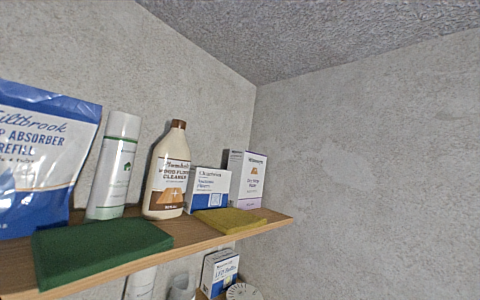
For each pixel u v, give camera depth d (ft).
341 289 1.650
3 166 0.861
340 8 1.355
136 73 1.586
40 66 1.186
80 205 1.344
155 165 1.360
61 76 1.253
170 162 1.398
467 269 1.212
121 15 1.496
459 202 1.283
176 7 1.556
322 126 2.029
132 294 1.400
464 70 1.378
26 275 0.668
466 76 1.365
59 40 1.244
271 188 2.350
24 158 0.907
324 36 1.637
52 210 0.994
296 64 2.118
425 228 1.367
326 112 2.025
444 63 1.456
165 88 1.782
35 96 0.980
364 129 1.740
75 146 1.053
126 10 1.522
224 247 2.456
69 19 1.278
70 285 0.677
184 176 1.510
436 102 1.444
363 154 1.710
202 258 2.186
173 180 1.421
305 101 2.230
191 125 2.016
